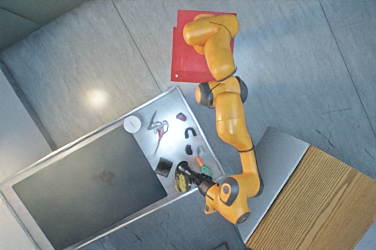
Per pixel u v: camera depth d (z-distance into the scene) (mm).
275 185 1729
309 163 1614
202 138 1518
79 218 1612
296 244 1710
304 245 1710
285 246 1714
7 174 1735
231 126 974
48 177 1568
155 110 1494
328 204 1658
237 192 960
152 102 1486
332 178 1628
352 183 1631
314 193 1647
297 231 1694
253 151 1049
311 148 1597
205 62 1569
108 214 1604
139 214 1608
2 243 1463
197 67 1575
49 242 1650
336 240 1700
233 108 979
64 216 1611
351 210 1663
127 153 1535
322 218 1675
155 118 1502
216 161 1534
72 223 1619
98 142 1526
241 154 1073
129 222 1611
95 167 1553
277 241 1709
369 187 1634
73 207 1600
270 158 2001
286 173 1677
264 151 2170
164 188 1576
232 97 989
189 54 1562
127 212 1600
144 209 1602
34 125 2275
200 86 1076
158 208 1592
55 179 1570
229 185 974
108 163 1547
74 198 1589
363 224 1678
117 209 1598
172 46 2244
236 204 972
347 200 1651
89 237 1640
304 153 1625
